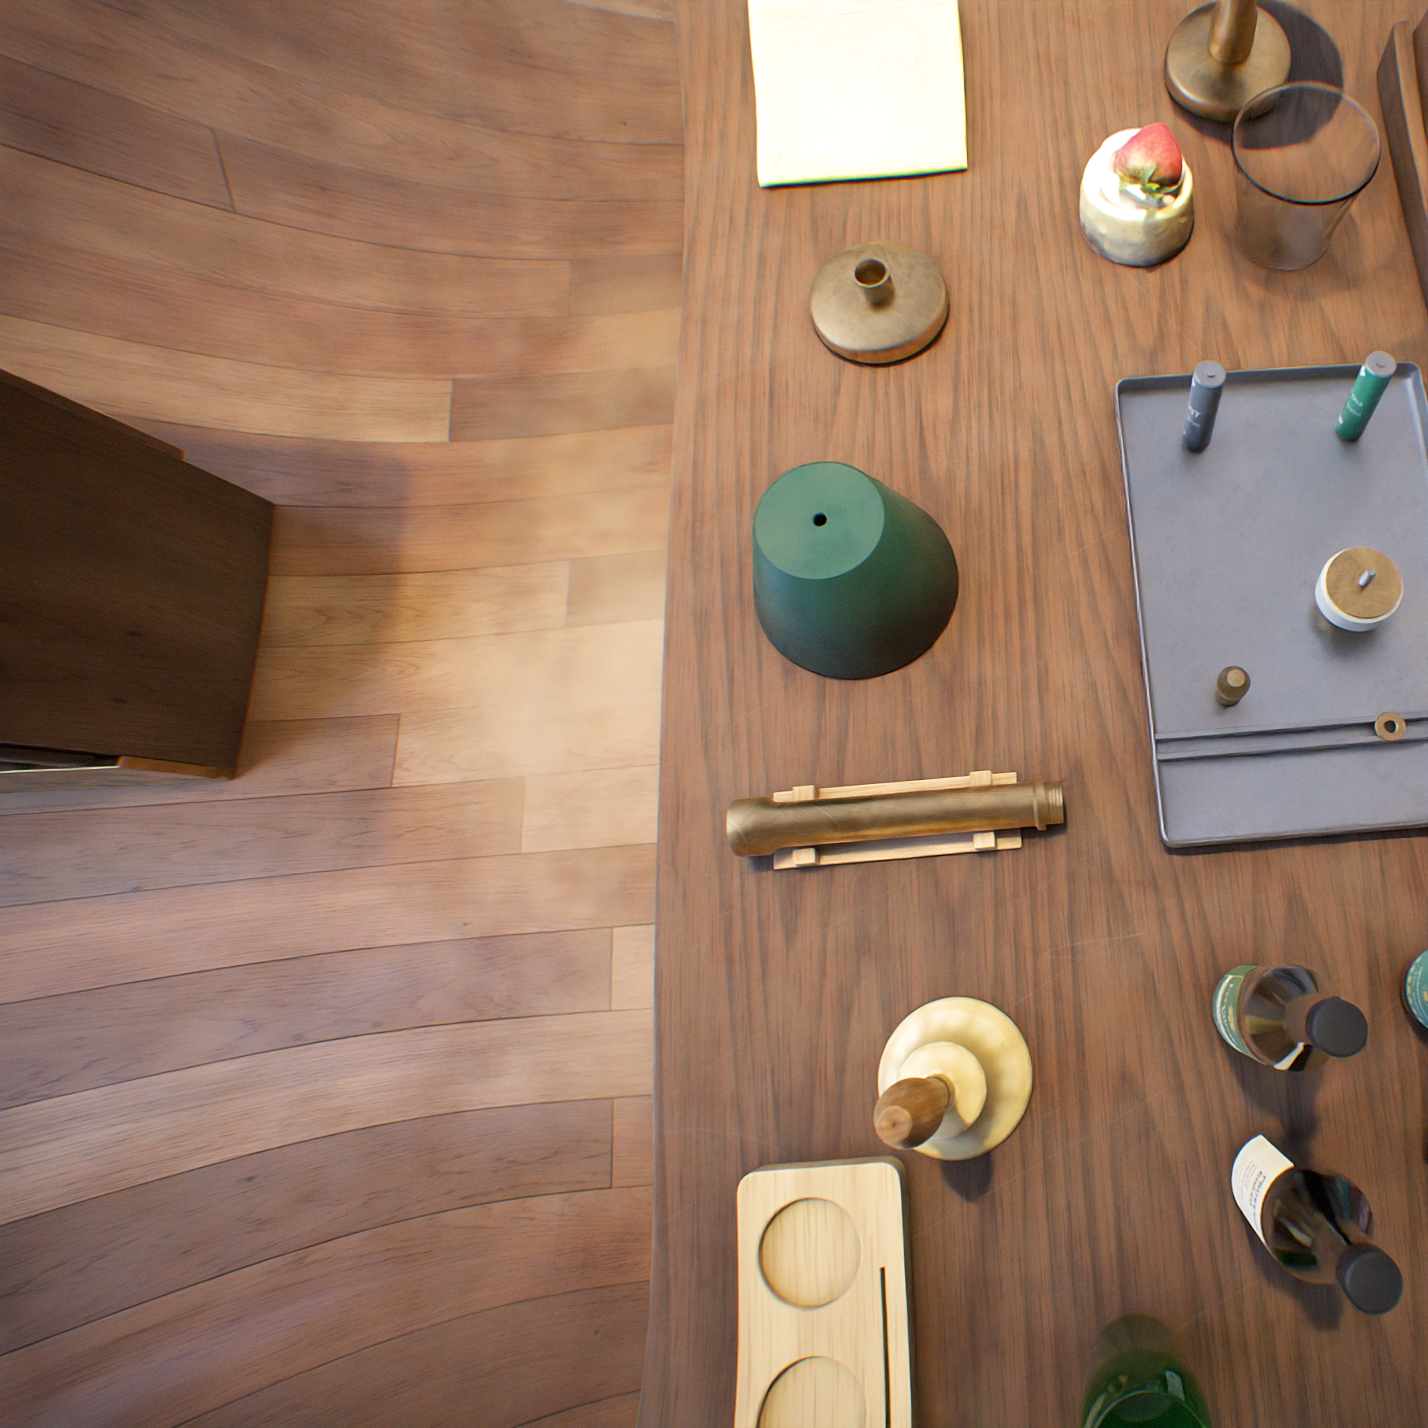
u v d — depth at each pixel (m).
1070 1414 0.429
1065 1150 0.459
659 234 1.631
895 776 0.505
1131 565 0.534
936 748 0.509
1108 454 0.556
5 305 1.541
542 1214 1.228
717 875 0.491
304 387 1.537
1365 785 0.504
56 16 1.648
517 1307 1.203
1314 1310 0.441
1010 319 0.580
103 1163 1.259
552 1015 1.294
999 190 0.606
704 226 0.597
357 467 1.506
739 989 0.476
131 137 1.617
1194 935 0.485
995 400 0.565
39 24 1.643
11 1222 1.251
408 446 1.517
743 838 0.463
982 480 0.551
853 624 0.479
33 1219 1.250
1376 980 0.480
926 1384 0.431
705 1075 0.466
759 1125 0.460
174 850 1.350
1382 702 0.516
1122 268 0.590
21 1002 1.306
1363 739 0.504
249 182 1.616
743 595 0.531
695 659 0.521
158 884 1.339
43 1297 1.232
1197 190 0.607
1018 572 0.536
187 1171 1.254
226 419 1.518
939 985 0.478
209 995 1.301
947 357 0.572
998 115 0.622
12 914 1.332
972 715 0.514
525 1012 1.293
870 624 0.483
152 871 1.343
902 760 0.508
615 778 1.380
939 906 0.488
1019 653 0.524
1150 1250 0.447
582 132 1.678
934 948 0.482
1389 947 0.485
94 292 1.555
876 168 0.601
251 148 1.629
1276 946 0.484
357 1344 1.202
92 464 1.329
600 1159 1.247
